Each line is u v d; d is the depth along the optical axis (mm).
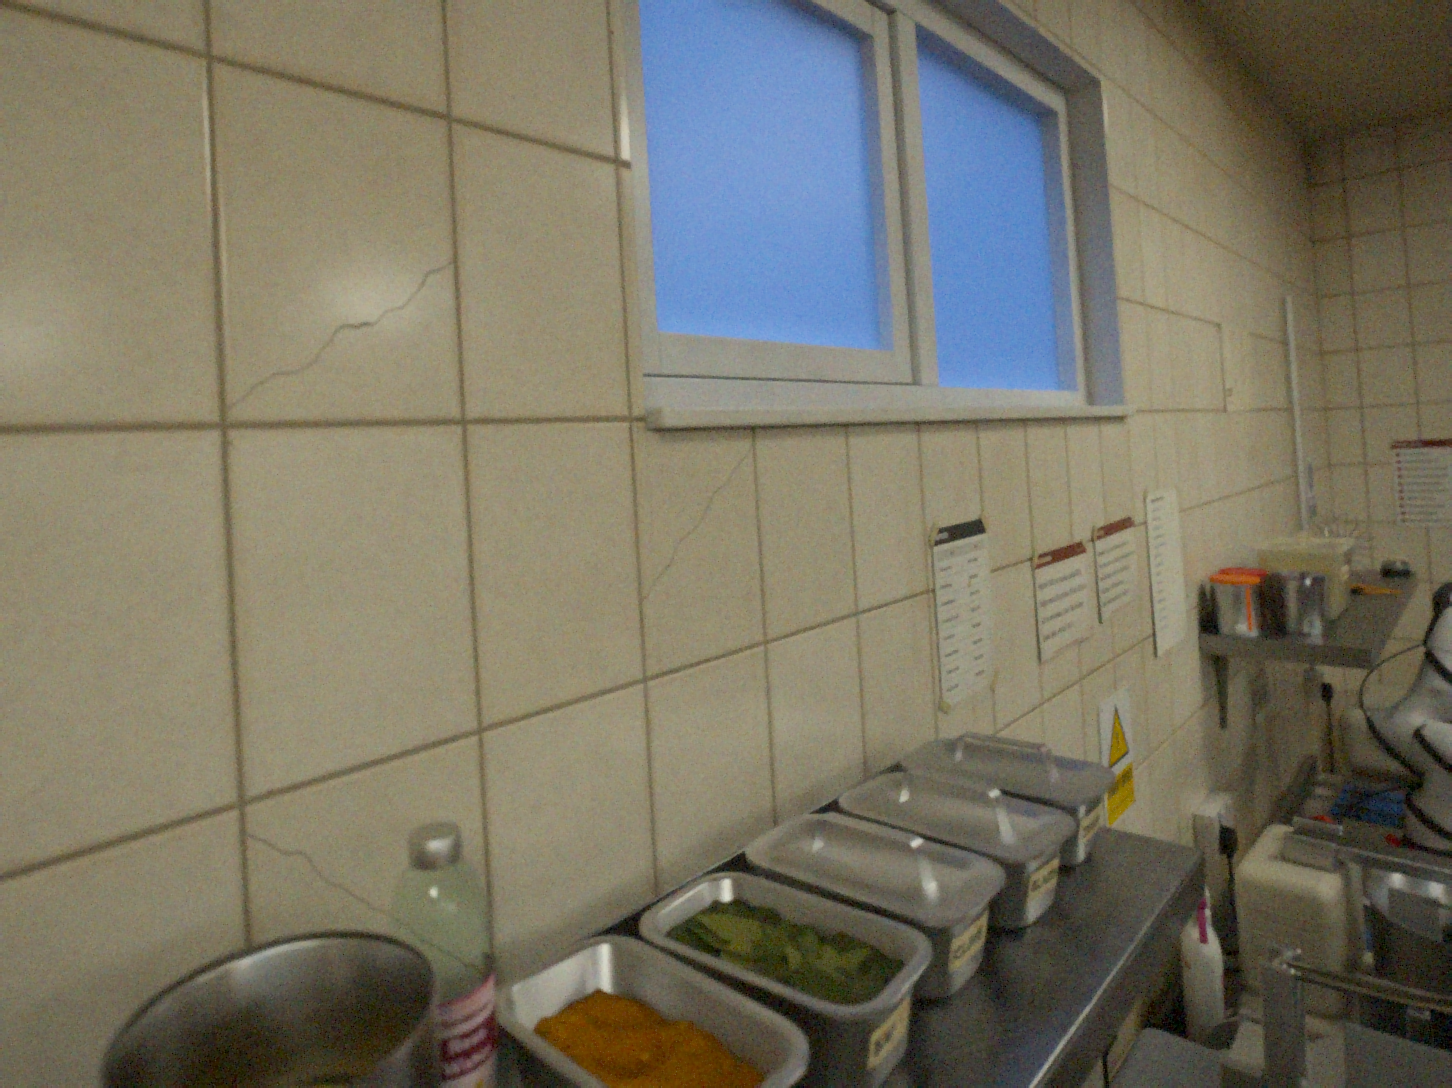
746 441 794
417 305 566
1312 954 1371
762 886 620
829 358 1026
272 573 492
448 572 571
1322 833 1468
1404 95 2762
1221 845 1703
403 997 403
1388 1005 825
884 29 1163
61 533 422
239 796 474
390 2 563
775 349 953
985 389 1292
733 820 755
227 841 467
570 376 653
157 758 446
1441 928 1439
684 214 891
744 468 790
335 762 511
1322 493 3031
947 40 1271
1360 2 2122
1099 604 1410
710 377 883
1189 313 1903
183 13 474
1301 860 1442
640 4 862
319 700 507
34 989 404
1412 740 1817
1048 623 1251
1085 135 1590
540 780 614
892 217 1149
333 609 515
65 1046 411
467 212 596
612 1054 508
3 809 400
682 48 903
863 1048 486
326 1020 414
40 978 406
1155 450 1673
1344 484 3149
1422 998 807
